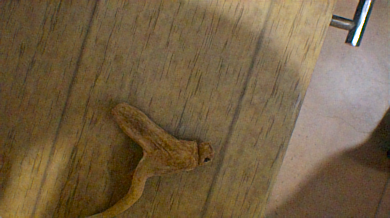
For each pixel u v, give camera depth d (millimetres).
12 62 303
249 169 268
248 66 268
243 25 268
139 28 283
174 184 278
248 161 268
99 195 289
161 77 280
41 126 298
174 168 263
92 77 290
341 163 1020
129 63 284
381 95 1001
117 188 286
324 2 258
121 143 286
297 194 1041
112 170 287
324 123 1028
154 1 281
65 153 294
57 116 296
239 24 269
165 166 264
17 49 302
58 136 295
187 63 276
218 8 272
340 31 1021
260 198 266
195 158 263
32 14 300
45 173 297
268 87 265
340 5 1021
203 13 274
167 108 279
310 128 1035
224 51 271
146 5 282
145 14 282
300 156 1040
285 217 1047
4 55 304
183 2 277
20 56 302
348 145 1017
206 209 273
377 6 1003
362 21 343
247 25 268
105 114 288
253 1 267
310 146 1035
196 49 275
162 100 280
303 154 1038
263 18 266
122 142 285
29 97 300
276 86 264
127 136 285
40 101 298
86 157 291
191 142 266
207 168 273
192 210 275
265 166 265
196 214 275
